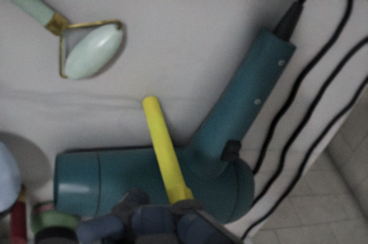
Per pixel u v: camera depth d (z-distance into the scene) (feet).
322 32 1.117
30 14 0.790
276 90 1.252
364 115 2.711
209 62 1.100
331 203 2.573
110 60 1.009
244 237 1.791
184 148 1.237
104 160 1.092
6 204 0.886
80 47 0.889
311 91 1.300
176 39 1.016
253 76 1.031
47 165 1.229
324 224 2.377
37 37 0.895
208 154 1.126
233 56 1.106
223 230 0.536
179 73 1.102
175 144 1.315
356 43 1.185
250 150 1.447
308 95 1.311
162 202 1.107
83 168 1.053
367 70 1.298
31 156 1.180
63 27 0.835
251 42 1.084
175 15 0.961
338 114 1.427
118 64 1.025
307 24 1.082
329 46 1.142
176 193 0.883
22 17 0.841
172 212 0.614
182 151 1.208
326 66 1.229
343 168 2.884
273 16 1.034
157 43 1.010
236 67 1.139
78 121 1.131
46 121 1.097
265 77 1.024
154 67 1.064
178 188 0.890
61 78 1.006
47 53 0.937
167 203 1.112
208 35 1.032
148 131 1.237
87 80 1.035
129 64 1.035
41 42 0.909
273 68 1.013
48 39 0.909
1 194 0.862
